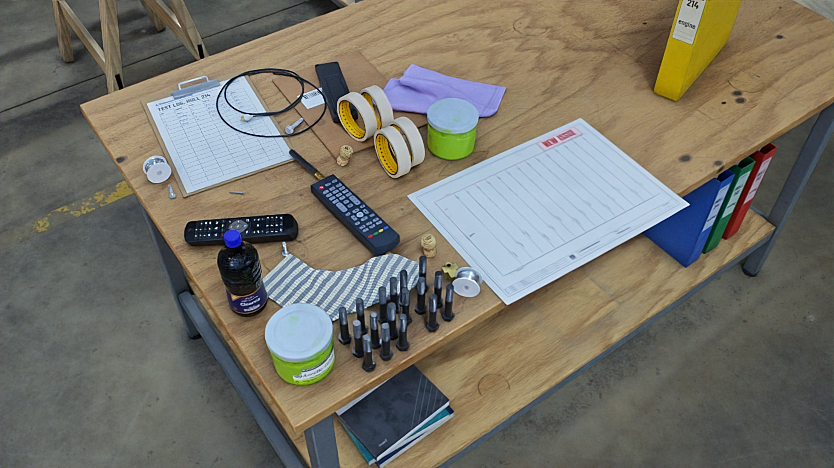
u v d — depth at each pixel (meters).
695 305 2.207
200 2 3.324
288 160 1.429
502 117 1.527
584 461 1.873
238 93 1.567
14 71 2.968
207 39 3.125
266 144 1.458
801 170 1.967
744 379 2.036
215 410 1.960
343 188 1.346
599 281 1.974
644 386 2.020
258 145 1.456
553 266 1.259
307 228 1.315
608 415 1.960
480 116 1.521
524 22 1.769
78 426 1.922
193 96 1.559
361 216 1.296
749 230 2.103
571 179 1.403
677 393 2.006
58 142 2.676
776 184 2.563
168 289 2.229
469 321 1.185
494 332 1.861
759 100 1.577
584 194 1.376
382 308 1.153
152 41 3.114
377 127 1.482
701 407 1.977
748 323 2.164
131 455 1.870
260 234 1.274
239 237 1.079
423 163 1.431
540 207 1.352
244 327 1.171
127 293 2.217
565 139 1.480
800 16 1.808
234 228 1.281
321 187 1.349
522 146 1.465
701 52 1.542
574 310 1.909
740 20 1.791
